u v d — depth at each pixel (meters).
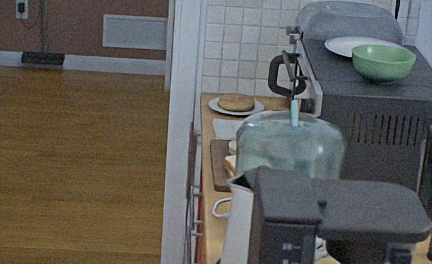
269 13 2.937
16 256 3.905
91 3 6.067
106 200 4.446
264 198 1.524
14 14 6.077
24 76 6.007
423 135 2.283
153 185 4.636
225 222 2.193
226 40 2.962
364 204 1.559
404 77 2.316
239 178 1.897
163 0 6.073
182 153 3.075
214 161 2.470
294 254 1.489
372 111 2.261
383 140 2.286
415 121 2.272
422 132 2.281
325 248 1.590
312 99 2.295
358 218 1.510
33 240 4.041
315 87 2.279
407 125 2.275
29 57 6.040
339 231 1.477
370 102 2.253
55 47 6.157
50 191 4.493
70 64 6.186
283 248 1.484
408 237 1.484
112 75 6.147
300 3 2.929
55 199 4.418
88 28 6.121
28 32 6.119
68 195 4.467
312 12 2.760
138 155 4.966
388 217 1.521
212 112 2.862
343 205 1.550
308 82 2.389
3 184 4.528
